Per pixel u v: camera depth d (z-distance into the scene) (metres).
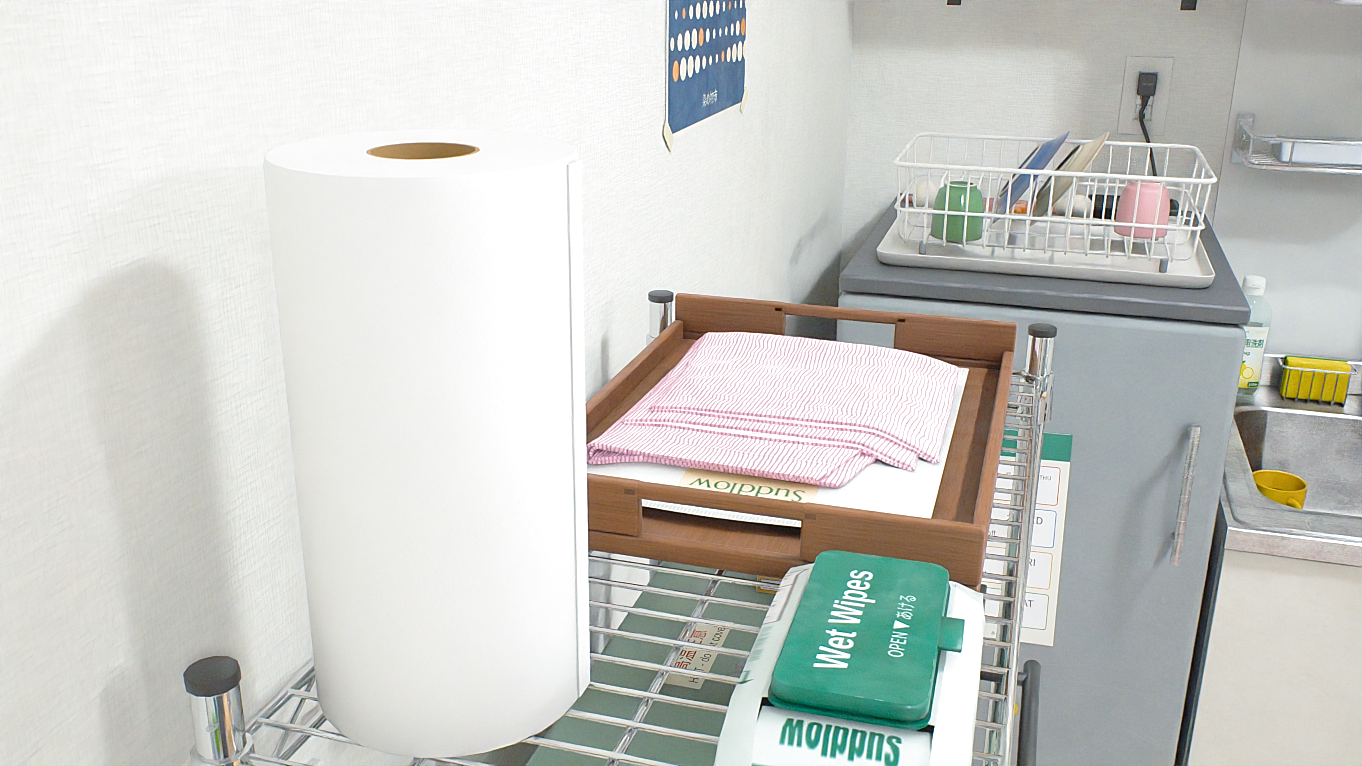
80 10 0.443
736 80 1.344
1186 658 1.587
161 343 0.503
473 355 0.436
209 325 0.531
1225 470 1.693
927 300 1.546
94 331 0.467
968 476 0.732
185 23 0.497
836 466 0.695
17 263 0.428
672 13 1.103
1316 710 1.578
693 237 1.250
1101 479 1.544
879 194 2.123
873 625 0.496
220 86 0.522
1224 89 1.916
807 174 1.800
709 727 0.785
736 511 0.621
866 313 0.934
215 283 0.532
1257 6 1.862
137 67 0.474
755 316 0.960
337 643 0.484
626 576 1.152
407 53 0.667
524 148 0.471
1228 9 1.880
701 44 1.201
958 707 0.463
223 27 0.520
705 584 0.960
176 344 0.512
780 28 1.530
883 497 0.676
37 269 0.437
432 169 0.426
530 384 0.454
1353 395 1.980
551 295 0.453
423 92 0.689
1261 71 1.888
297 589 0.619
